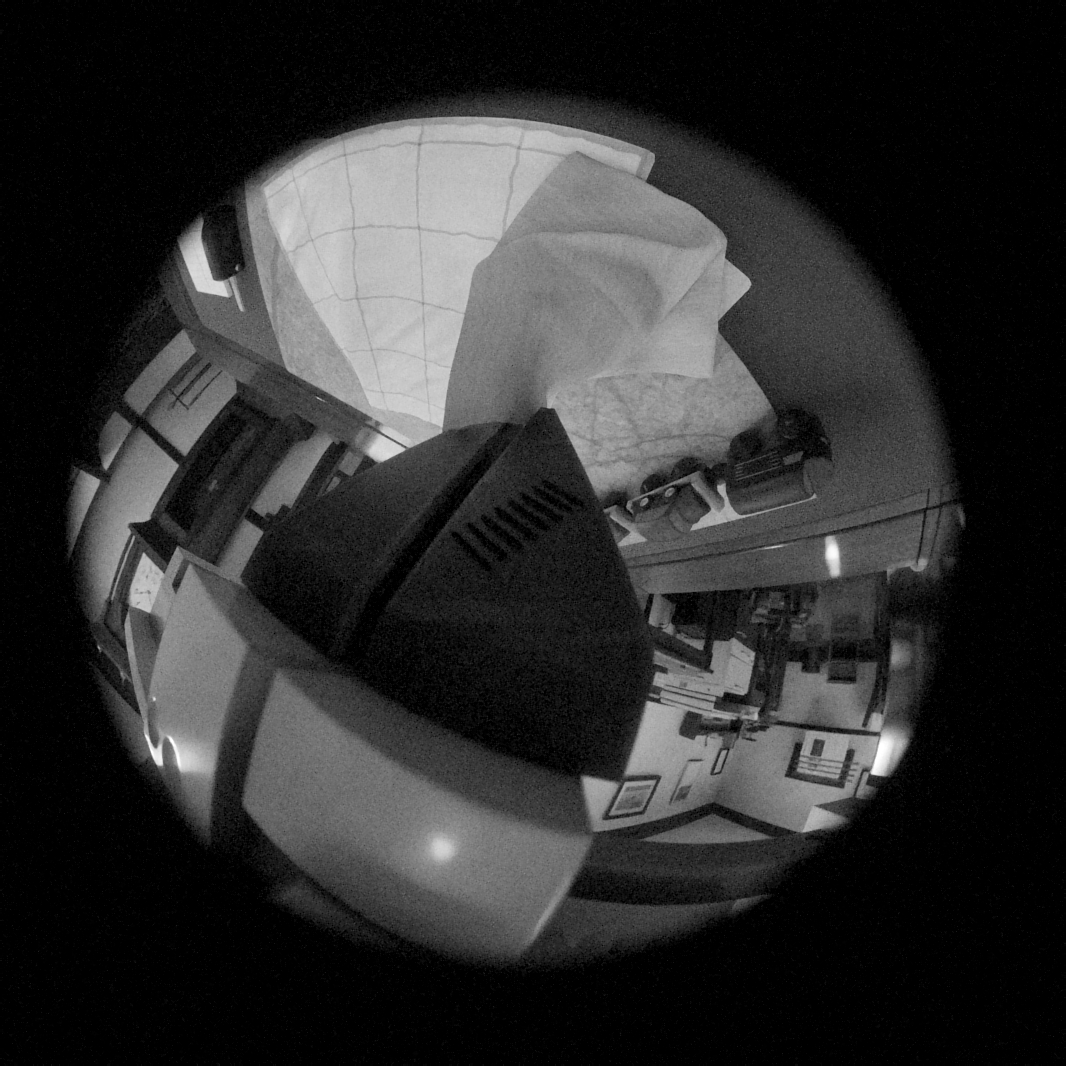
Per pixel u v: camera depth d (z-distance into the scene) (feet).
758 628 4.170
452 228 0.266
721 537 0.708
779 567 0.676
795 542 0.555
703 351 0.299
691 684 5.406
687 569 0.968
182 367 2.840
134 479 2.231
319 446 4.186
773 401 0.322
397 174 0.177
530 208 0.218
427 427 0.818
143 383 1.598
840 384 0.216
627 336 0.284
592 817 4.676
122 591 1.504
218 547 2.924
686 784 6.051
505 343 0.164
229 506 2.896
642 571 1.158
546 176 0.171
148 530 1.923
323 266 0.351
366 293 0.390
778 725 6.654
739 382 0.327
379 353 0.559
